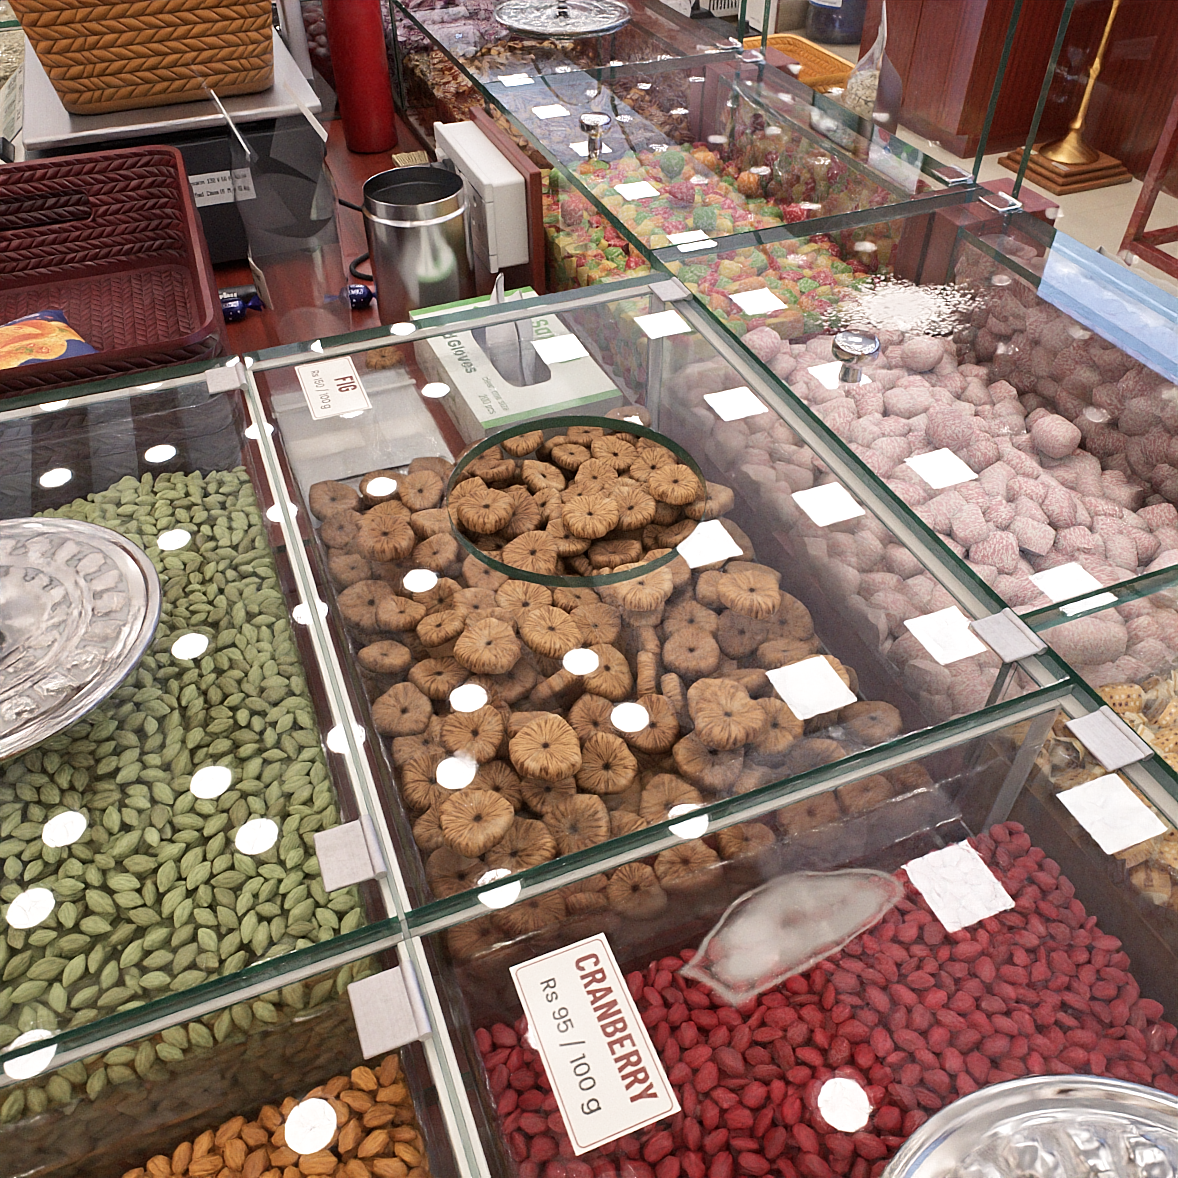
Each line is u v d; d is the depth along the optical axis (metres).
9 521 0.505
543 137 1.125
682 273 0.886
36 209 0.850
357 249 1.095
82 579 0.473
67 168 0.839
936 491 0.649
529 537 0.614
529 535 0.615
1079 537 0.635
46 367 0.599
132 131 0.930
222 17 0.926
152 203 0.874
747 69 1.068
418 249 0.884
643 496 0.636
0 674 0.428
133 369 0.619
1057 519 0.637
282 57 1.076
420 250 0.885
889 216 0.792
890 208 0.787
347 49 1.210
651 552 0.609
